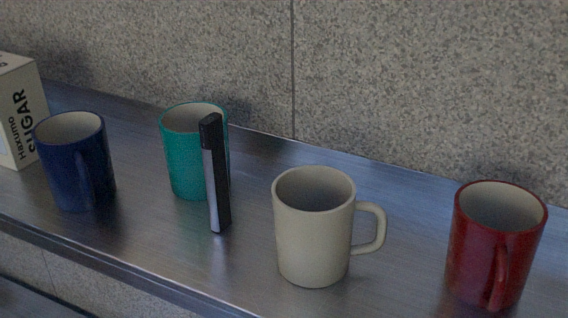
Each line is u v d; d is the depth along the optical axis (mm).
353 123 663
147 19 734
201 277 571
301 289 554
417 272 570
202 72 734
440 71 581
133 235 628
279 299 544
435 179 642
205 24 693
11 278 1334
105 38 788
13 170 742
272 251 601
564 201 587
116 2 745
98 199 666
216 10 675
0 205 679
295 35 641
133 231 633
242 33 674
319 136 696
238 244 611
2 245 1269
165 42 739
